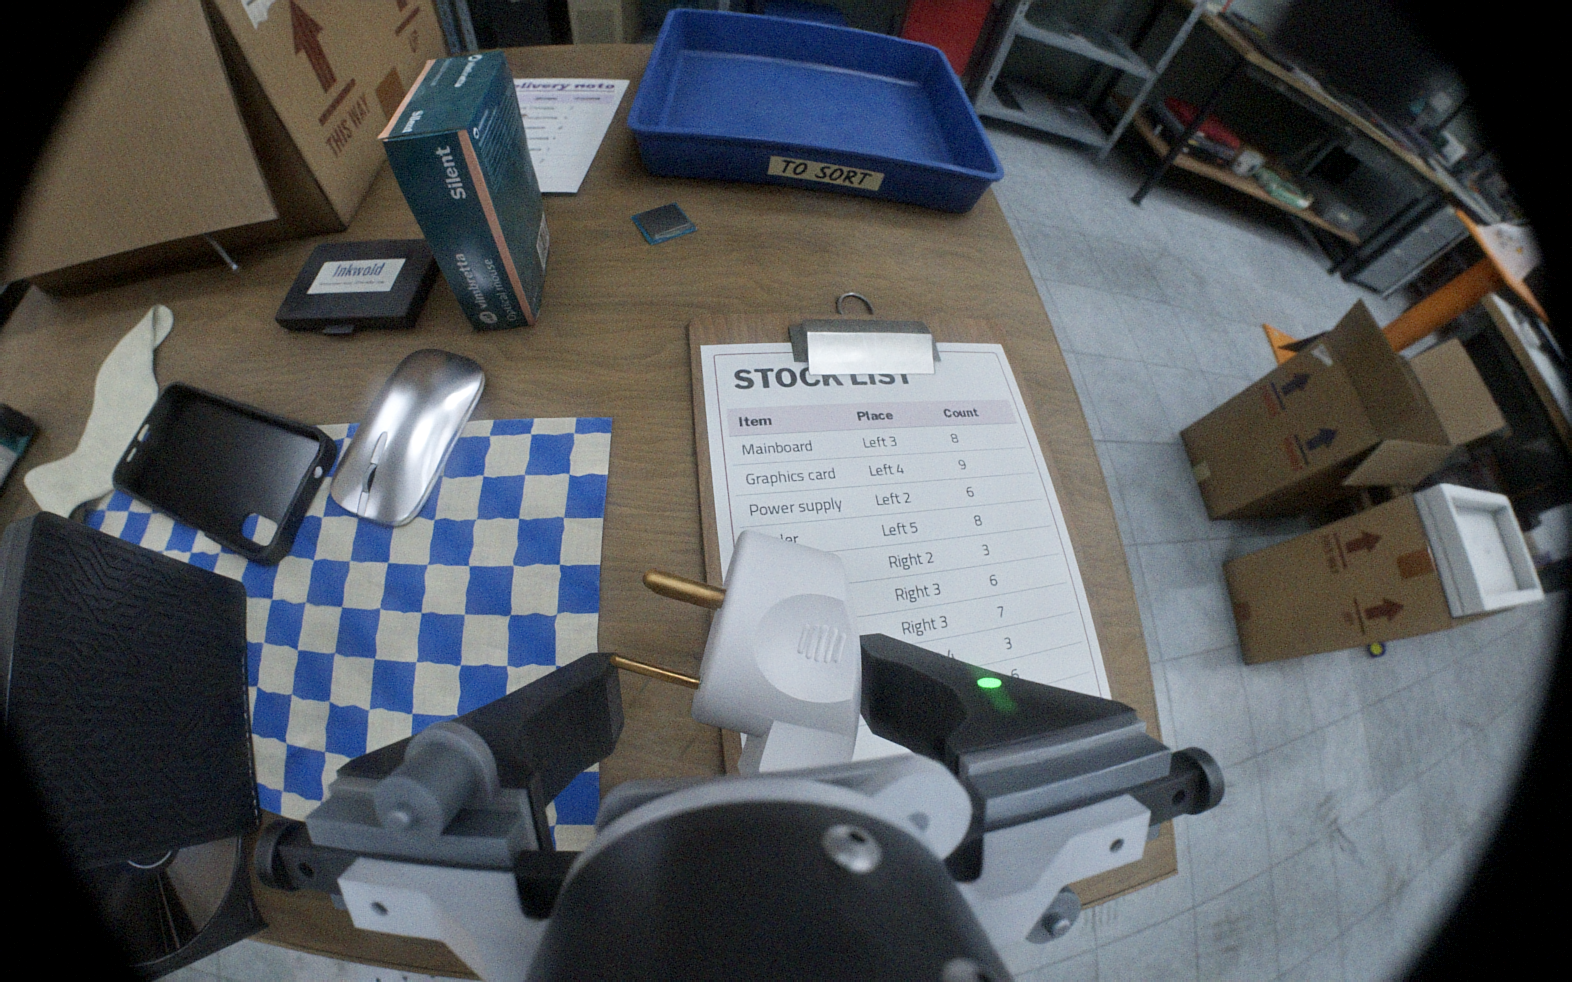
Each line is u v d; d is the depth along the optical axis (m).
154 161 0.194
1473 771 0.996
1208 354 1.504
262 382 0.263
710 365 0.301
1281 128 1.894
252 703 0.194
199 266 0.293
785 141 0.333
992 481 0.295
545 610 0.238
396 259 0.293
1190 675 1.034
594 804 0.207
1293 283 1.887
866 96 0.462
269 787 0.181
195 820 0.137
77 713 0.103
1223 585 1.145
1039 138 1.917
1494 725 1.080
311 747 0.193
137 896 0.101
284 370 0.269
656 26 1.702
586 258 0.329
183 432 0.238
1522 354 0.653
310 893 0.167
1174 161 1.639
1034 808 0.073
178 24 0.150
